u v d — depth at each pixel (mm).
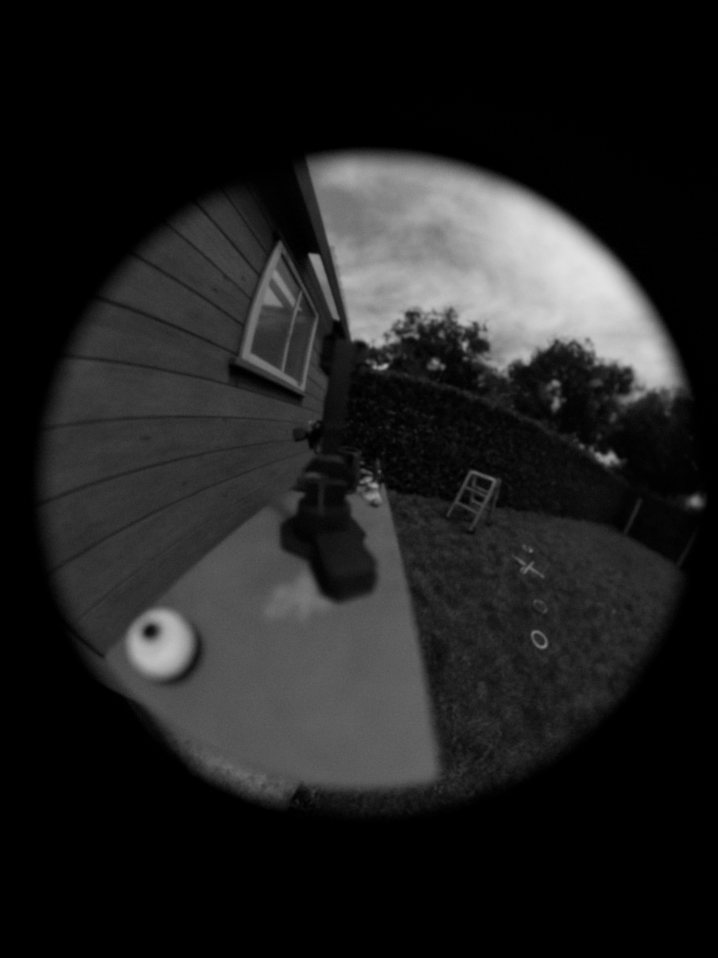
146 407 192
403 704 102
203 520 441
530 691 319
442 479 2976
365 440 2788
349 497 657
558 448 2699
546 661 438
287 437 1017
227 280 224
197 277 142
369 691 116
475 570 1307
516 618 777
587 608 661
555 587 1009
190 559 375
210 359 328
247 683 93
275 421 831
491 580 1190
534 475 2887
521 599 942
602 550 1615
